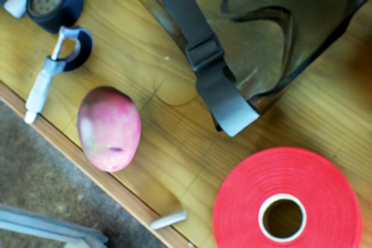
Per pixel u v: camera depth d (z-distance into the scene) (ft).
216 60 1.606
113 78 2.030
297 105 1.701
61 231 4.433
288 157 1.563
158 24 2.032
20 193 5.774
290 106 1.709
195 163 1.774
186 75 1.905
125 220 5.159
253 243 1.519
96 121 1.703
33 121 2.116
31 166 5.840
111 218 5.228
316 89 1.694
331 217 1.459
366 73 1.647
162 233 1.736
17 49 2.288
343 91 1.657
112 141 1.707
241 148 1.727
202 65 1.600
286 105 1.716
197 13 1.737
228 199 1.593
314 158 1.533
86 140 1.740
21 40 2.297
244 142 1.730
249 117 1.294
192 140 1.807
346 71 1.675
